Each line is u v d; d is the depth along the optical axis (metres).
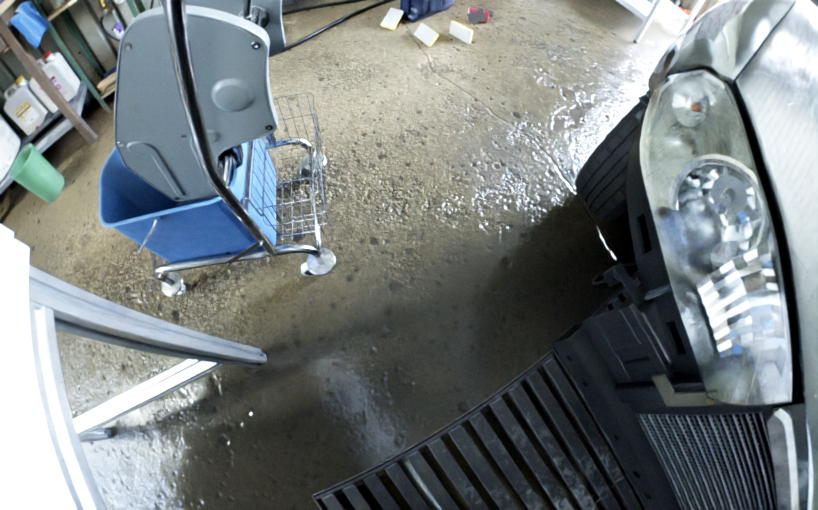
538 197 1.006
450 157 1.047
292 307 0.826
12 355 0.101
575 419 0.742
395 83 1.184
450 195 0.986
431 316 0.837
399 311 0.838
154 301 0.797
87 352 0.699
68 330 0.206
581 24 1.581
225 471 0.629
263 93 0.356
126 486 0.548
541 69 1.300
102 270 0.816
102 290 0.788
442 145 1.068
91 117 1.116
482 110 1.149
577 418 0.728
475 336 0.819
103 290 0.789
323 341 0.796
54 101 0.745
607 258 0.929
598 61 1.403
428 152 1.049
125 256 0.843
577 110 1.201
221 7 0.387
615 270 0.418
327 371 0.766
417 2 1.286
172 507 0.553
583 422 0.722
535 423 0.725
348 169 1.009
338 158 1.022
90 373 0.673
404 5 1.319
